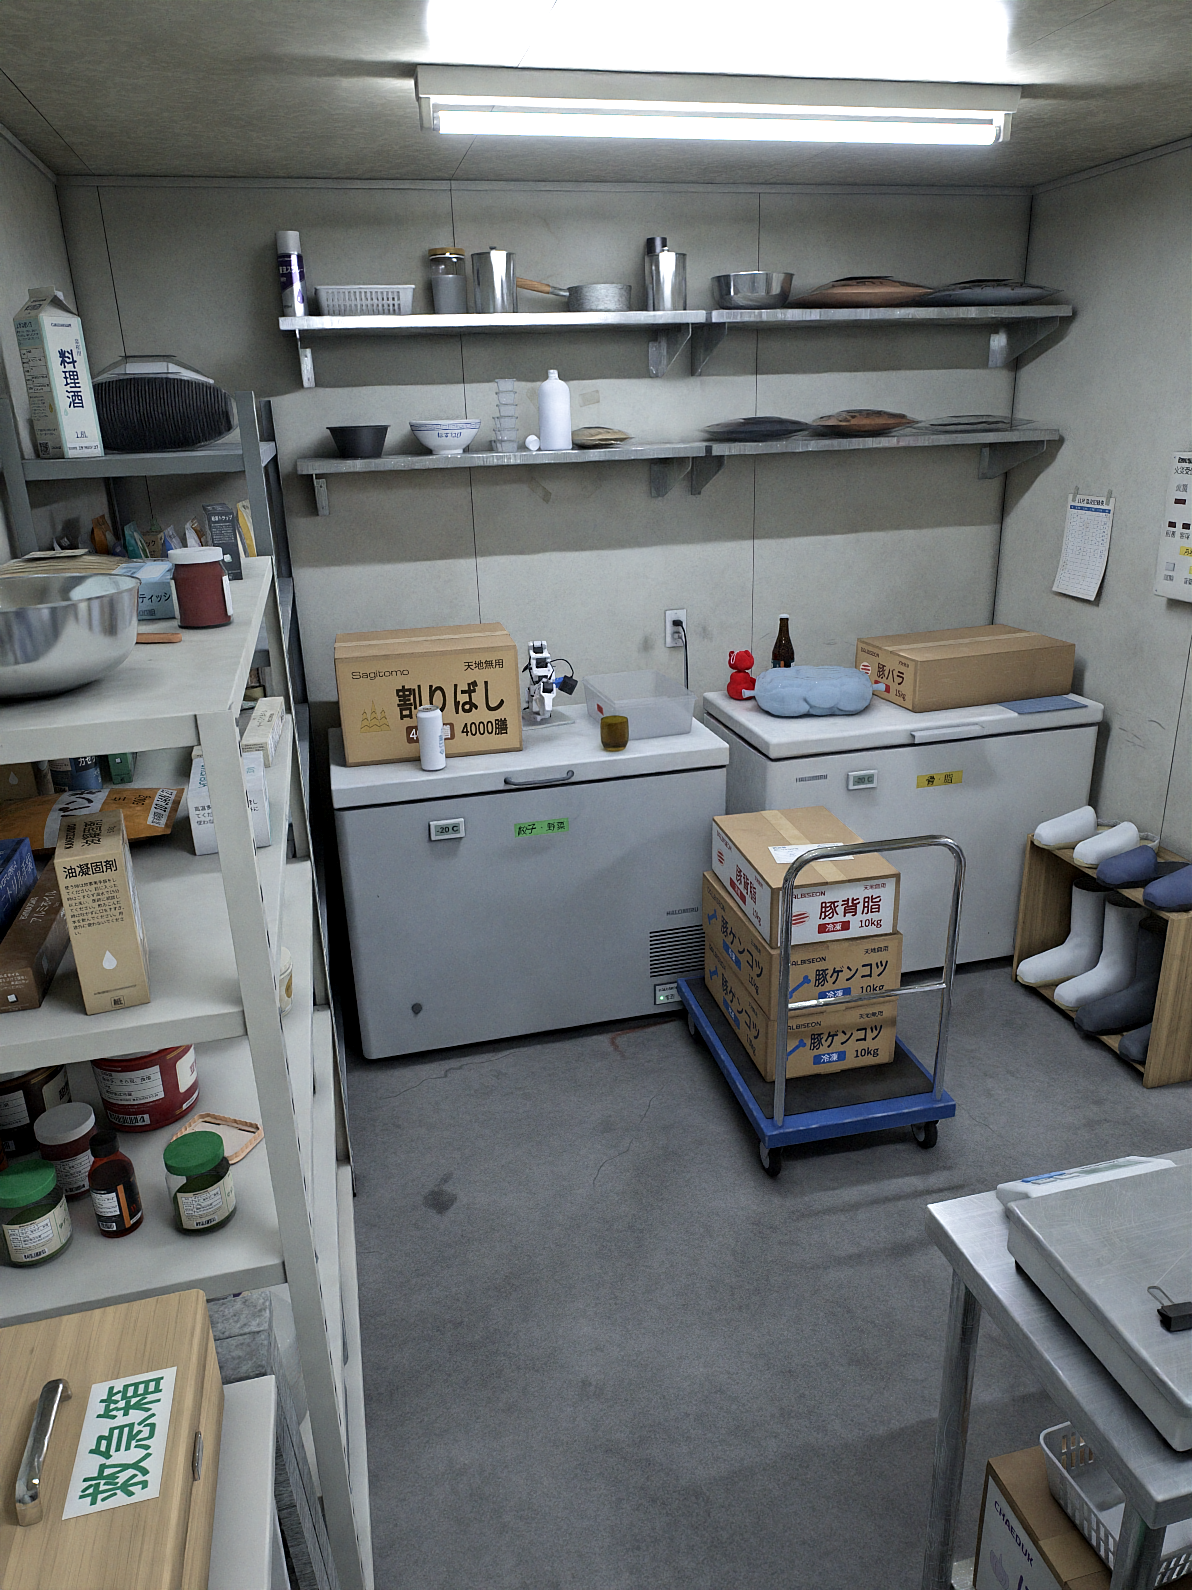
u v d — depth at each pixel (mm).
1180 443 2895
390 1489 1859
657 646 3532
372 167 2767
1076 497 3313
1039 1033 3113
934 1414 1961
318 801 3388
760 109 2166
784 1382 2035
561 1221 2456
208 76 1992
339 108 2227
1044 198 3307
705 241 3167
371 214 2936
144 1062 1378
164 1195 1300
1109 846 2972
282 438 3059
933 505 3610
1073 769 3281
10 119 2227
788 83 2123
